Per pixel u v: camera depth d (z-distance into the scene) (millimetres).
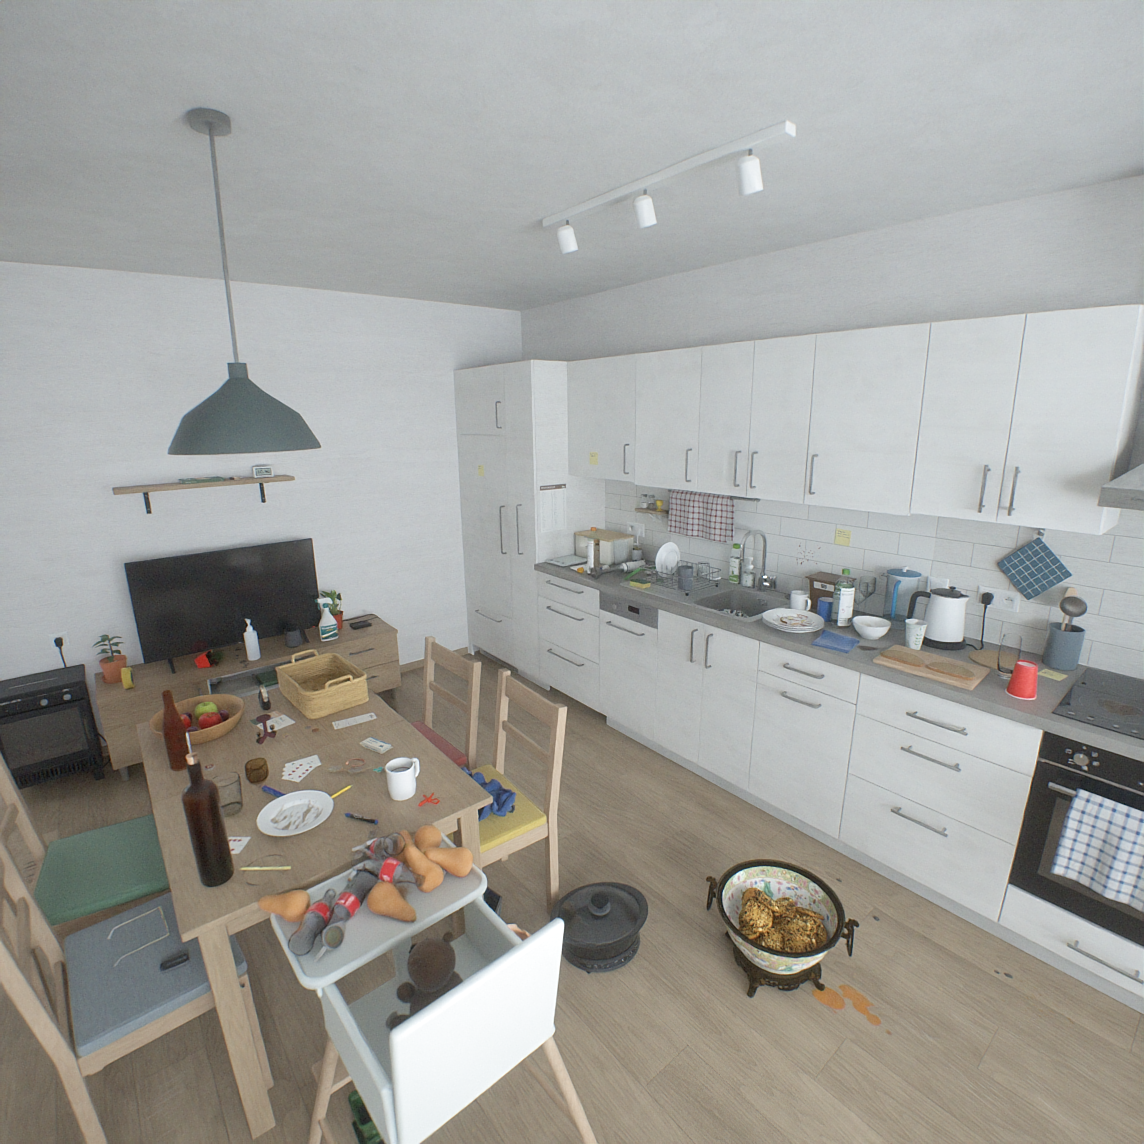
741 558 2984
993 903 2012
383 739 2050
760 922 1921
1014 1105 1530
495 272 3261
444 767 1883
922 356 2155
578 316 4013
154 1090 1593
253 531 3602
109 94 1341
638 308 3596
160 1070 1649
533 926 2181
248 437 1531
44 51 1157
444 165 1842
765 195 2121
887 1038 1736
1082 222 1967
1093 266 1968
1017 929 1962
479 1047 1047
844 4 1091
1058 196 2004
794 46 1231
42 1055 1670
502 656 4365
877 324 2561
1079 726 1744
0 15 1034
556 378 3661
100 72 1250
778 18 1139
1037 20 1107
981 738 1968
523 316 4475
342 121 1539
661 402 3158
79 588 3096
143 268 2931
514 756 3307
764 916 1936
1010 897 1966
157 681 3096
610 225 2468
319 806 1673
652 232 2567
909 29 1159
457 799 1723
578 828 2716
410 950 1192
